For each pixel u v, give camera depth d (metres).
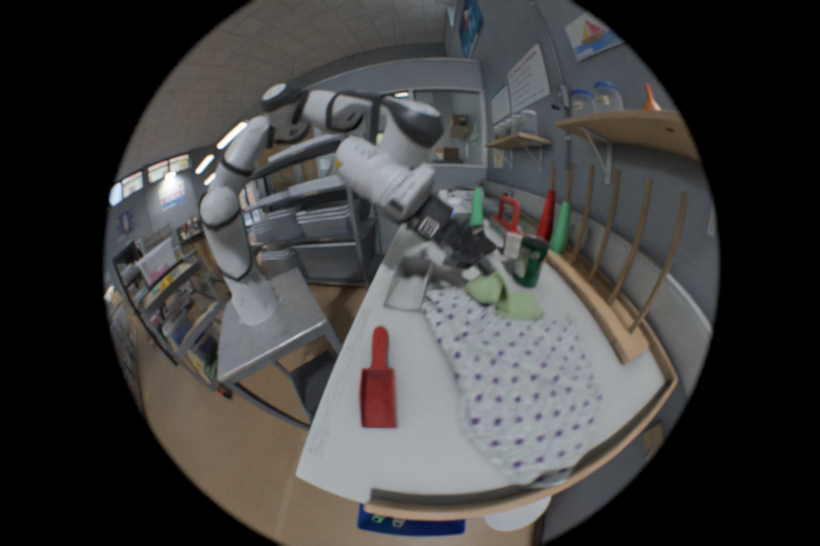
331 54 2.136
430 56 2.480
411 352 0.257
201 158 3.149
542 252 0.312
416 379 0.216
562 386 0.146
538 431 0.112
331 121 0.285
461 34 0.949
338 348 0.458
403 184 0.204
